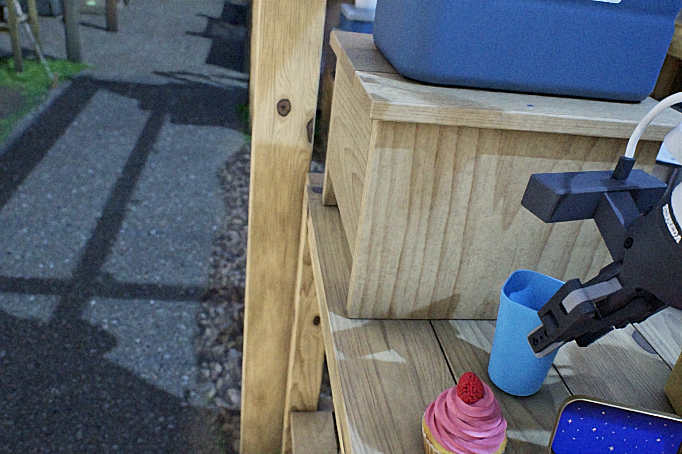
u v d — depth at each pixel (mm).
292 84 875
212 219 2472
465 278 594
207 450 1441
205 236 2343
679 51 3189
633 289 381
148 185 2682
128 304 1906
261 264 1024
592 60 542
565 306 397
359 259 565
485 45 522
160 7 6767
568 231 582
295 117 901
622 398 542
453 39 515
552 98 555
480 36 517
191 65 4630
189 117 3554
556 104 536
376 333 585
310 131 915
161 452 1419
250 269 1026
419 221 553
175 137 3241
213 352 1755
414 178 530
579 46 534
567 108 528
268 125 901
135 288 1986
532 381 510
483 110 494
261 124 899
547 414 513
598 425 435
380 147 510
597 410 432
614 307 400
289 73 866
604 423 434
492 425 425
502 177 542
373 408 496
